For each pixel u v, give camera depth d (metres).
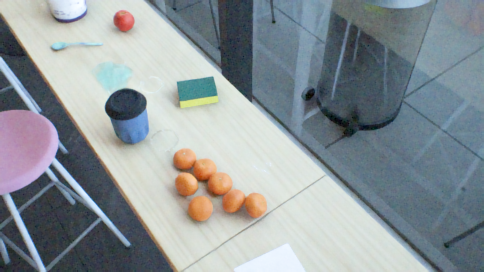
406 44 2.140
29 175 1.449
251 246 0.964
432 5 2.059
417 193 2.286
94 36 1.422
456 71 2.857
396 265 0.934
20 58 2.975
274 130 1.169
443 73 2.846
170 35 1.422
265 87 2.781
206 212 0.981
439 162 2.408
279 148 1.131
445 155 2.437
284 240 0.972
